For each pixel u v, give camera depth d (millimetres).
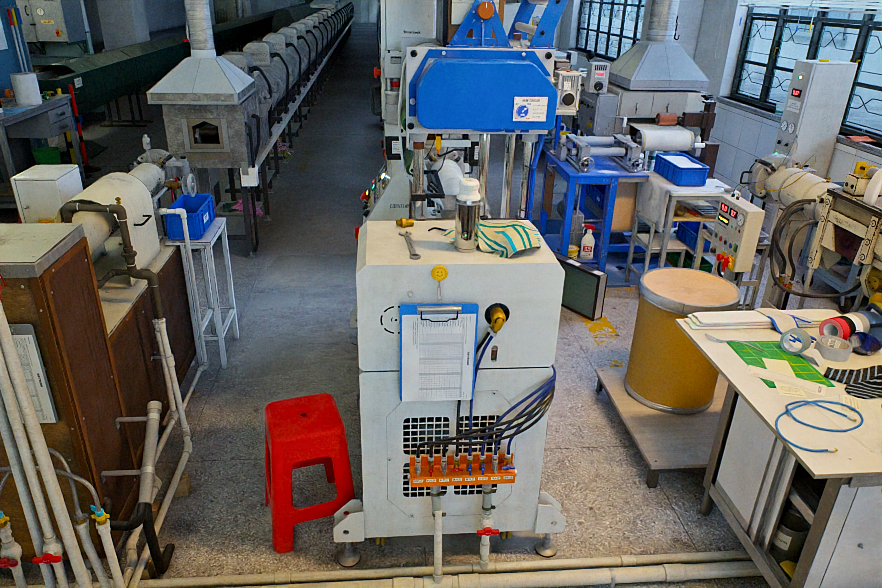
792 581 1986
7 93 5829
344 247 5087
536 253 1932
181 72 4220
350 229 5465
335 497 2604
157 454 2672
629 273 4575
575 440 2968
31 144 6318
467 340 1927
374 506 2204
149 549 2123
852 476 1721
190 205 3387
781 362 2217
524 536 2441
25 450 1690
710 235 3855
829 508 1816
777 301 3338
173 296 3072
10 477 2033
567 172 4321
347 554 2303
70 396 1942
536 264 1866
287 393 3257
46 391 1895
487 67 1976
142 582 2162
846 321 2317
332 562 2311
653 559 2302
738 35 6137
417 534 2274
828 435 1859
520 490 2226
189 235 3135
